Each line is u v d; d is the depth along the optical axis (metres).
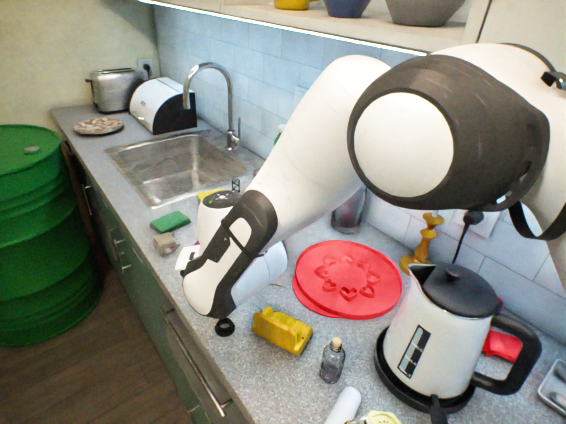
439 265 0.607
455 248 0.879
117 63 1.935
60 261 1.615
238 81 1.444
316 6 0.930
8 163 1.376
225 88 1.542
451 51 0.239
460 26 0.604
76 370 1.590
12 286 1.506
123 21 1.863
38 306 1.612
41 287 1.579
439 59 0.216
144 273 1.227
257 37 1.263
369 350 0.710
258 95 1.360
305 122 0.345
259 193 0.398
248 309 0.784
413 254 0.953
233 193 0.604
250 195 0.401
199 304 0.504
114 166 1.333
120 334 1.761
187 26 1.657
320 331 0.744
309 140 0.345
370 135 0.230
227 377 0.648
